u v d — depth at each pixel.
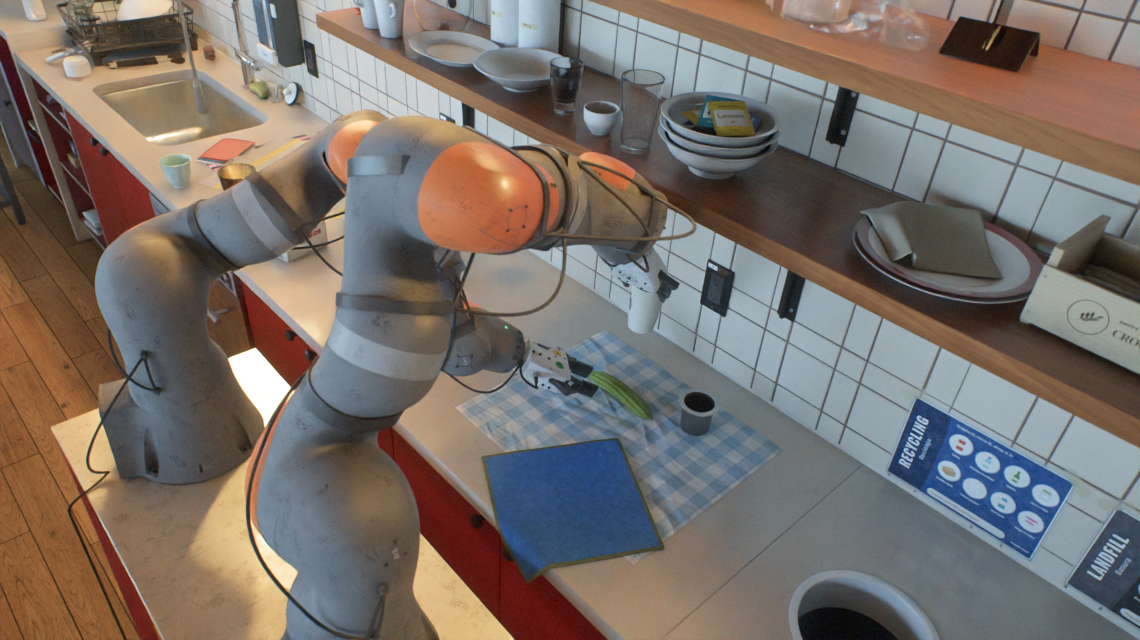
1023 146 0.922
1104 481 1.299
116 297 1.281
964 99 0.951
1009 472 1.412
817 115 1.438
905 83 0.995
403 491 0.979
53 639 2.178
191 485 1.495
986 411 1.404
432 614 1.304
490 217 0.854
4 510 2.512
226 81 3.137
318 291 2.031
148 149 2.625
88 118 2.792
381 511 0.945
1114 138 0.866
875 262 1.150
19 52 3.261
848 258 1.200
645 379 1.817
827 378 1.634
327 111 2.864
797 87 1.448
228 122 3.183
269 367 1.774
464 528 1.682
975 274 1.146
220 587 1.325
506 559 1.511
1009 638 1.335
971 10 1.192
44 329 3.233
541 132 1.549
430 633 1.243
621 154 1.456
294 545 0.936
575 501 1.516
